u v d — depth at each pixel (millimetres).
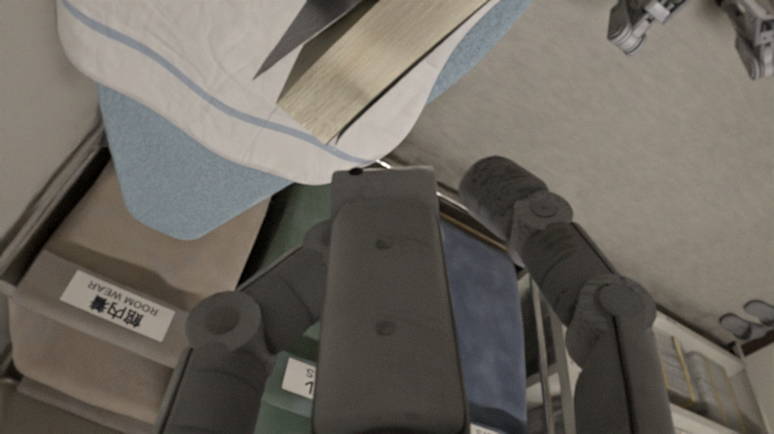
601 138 1405
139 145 485
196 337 107
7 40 496
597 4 1143
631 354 99
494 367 1208
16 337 866
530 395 1422
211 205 536
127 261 866
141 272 871
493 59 1272
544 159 1476
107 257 844
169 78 428
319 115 232
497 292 1379
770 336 1952
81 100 825
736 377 2014
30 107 638
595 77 1277
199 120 457
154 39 402
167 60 415
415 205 79
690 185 1488
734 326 1937
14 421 941
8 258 718
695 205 1541
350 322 61
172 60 415
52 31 592
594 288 113
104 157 1163
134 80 430
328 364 57
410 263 68
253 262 1252
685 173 1459
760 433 1811
